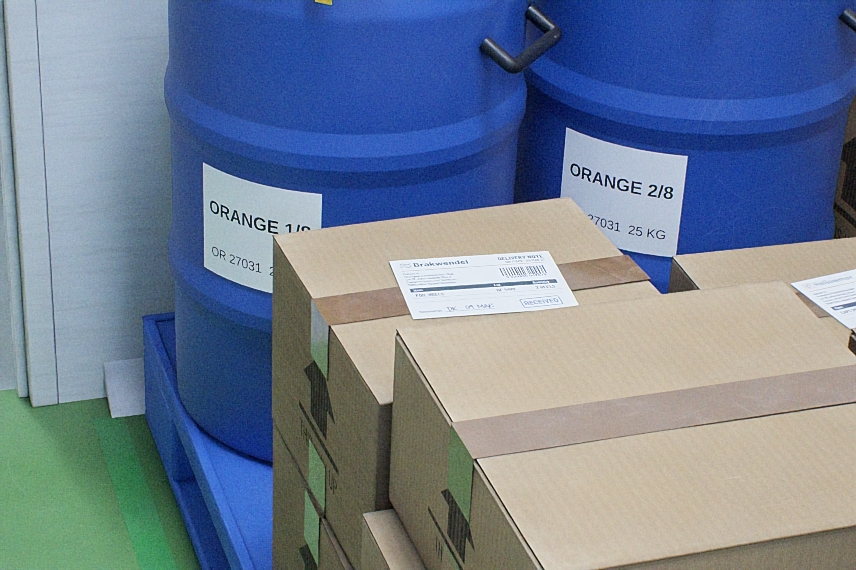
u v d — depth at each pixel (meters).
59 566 2.220
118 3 2.289
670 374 1.453
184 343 2.181
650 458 1.352
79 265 2.436
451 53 1.932
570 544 1.259
